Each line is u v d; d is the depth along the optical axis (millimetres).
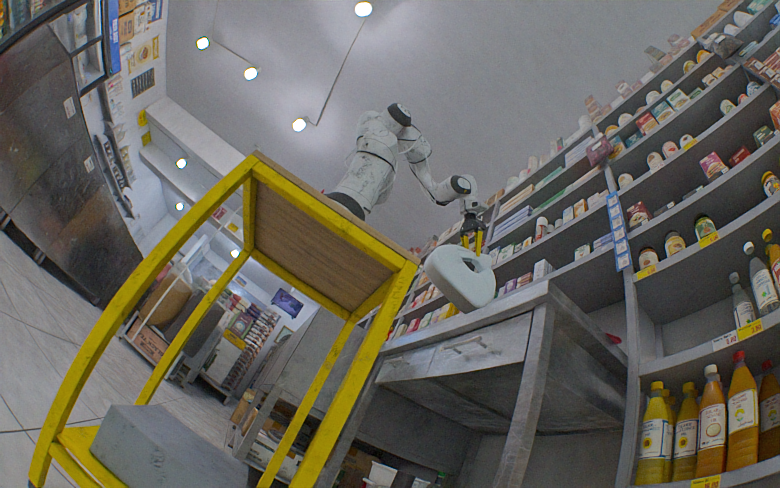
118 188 3887
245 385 5971
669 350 744
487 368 641
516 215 1823
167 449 281
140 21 2012
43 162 724
